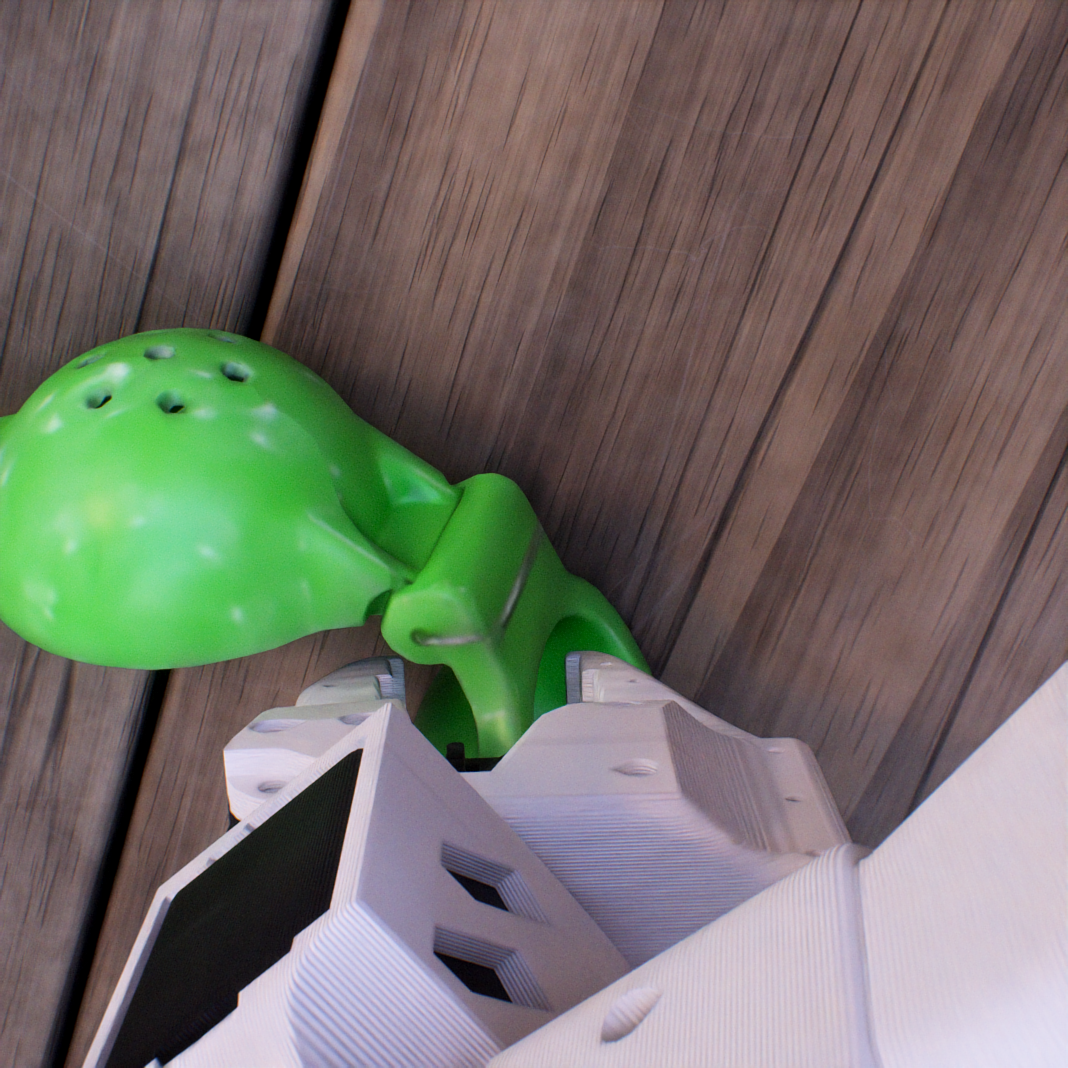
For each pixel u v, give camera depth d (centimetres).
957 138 25.5
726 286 26.5
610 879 16.1
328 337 27.3
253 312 27.6
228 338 24.5
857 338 26.7
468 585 23.1
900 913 8.6
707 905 16.2
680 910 16.2
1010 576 28.0
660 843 16.0
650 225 26.3
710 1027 8.8
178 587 22.3
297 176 27.4
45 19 25.7
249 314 27.4
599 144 25.9
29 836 31.0
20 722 30.1
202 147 26.3
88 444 22.5
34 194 26.7
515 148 26.0
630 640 28.1
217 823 30.7
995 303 26.4
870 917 8.8
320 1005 11.3
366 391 27.6
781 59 25.3
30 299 27.3
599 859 16.0
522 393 27.4
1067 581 27.9
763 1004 8.6
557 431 27.6
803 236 26.2
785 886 9.4
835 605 28.3
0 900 31.5
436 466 27.9
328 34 26.0
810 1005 8.3
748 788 17.7
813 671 28.8
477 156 26.1
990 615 28.2
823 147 25.7
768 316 26.7
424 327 27.1
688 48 25.3
